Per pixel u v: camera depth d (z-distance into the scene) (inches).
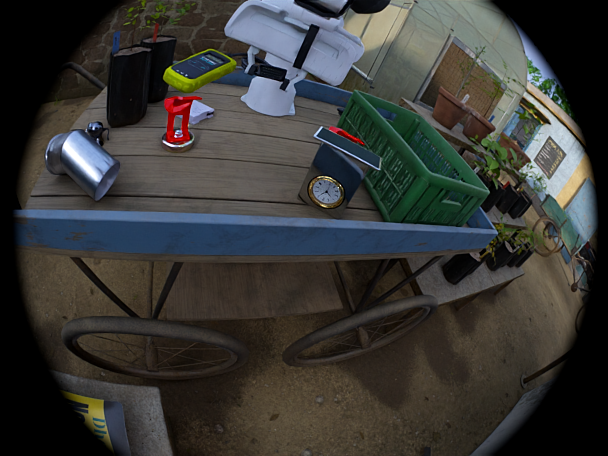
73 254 12.12
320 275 39.60
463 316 63.08
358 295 56.34
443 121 44.54
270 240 16.19
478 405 44.17
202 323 41.03
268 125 28.86
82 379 13.89
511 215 60.23
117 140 19.27
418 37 88.83
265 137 26.90
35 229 9.32
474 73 104.51
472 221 30.45
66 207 13.17
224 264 35.16
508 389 49.23
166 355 34.86
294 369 41.27
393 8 85.02
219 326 41.92
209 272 33.53
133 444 12.43
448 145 28.79
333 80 14.16
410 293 61.85
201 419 30.11
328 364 43.80
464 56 95.77
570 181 154.04
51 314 27.69
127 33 59.08
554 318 84.73
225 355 38.83
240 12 10.92
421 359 49.92
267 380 38.41
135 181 17.20
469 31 84.54
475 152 48.30
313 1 10.09
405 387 44.44
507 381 51.32
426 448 34.76
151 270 31.14
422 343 52.90
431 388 45.48
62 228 10.30
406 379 45.76
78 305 32.06
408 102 46.17
